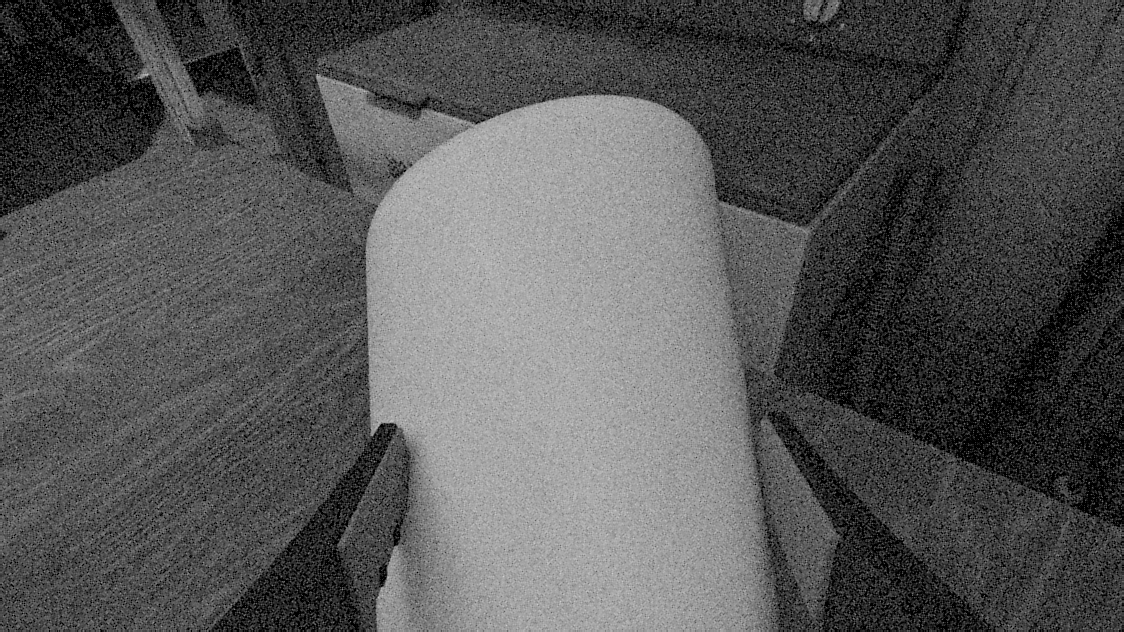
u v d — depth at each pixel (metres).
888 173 0.728
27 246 0.734
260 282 0.640
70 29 4.163
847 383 1.232
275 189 0.793
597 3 0.974
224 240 0.709
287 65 1.879
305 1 1.588
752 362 0.680
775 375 0.677
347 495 0.095
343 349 0.553
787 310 0.608
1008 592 0.353
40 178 2.666
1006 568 0.363
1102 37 0.700
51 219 0.780
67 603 0.390
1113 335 0.495
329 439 0.476
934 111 0.815
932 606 0.069
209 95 3.283
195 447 0.480
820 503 0.089
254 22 1.861
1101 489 0.763
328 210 0.742
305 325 0.582
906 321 1.070
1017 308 0.934
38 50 3.983
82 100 3.393
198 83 3.446
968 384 1.059
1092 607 0.343
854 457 0.429
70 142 2.947
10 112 3.346
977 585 0.357
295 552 0.083
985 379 1.033
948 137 0.865
